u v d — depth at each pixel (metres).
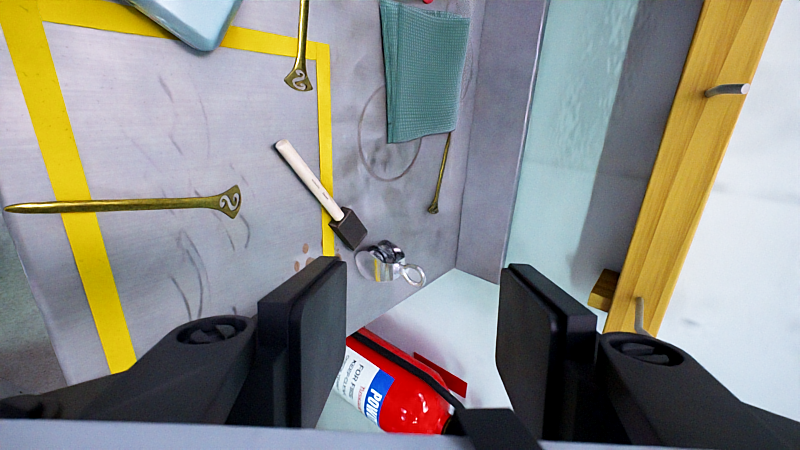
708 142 0.309
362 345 0.721
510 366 0.082
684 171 0.324
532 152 0.514
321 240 0.345
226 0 0.207
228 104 0.244
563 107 0.473
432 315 0.725
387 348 0.719
